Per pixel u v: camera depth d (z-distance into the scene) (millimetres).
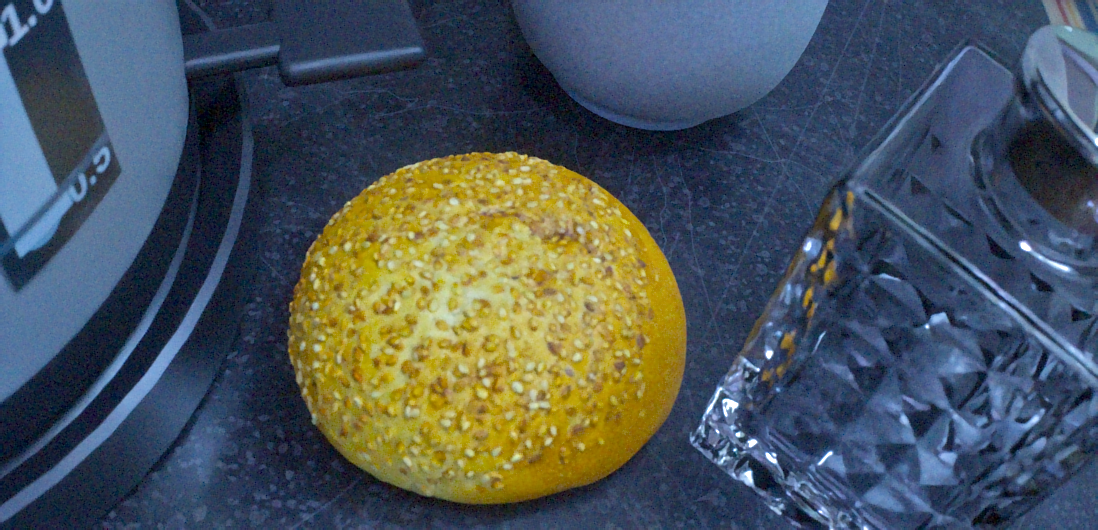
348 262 157
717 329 199
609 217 170
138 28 136
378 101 225
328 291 157
